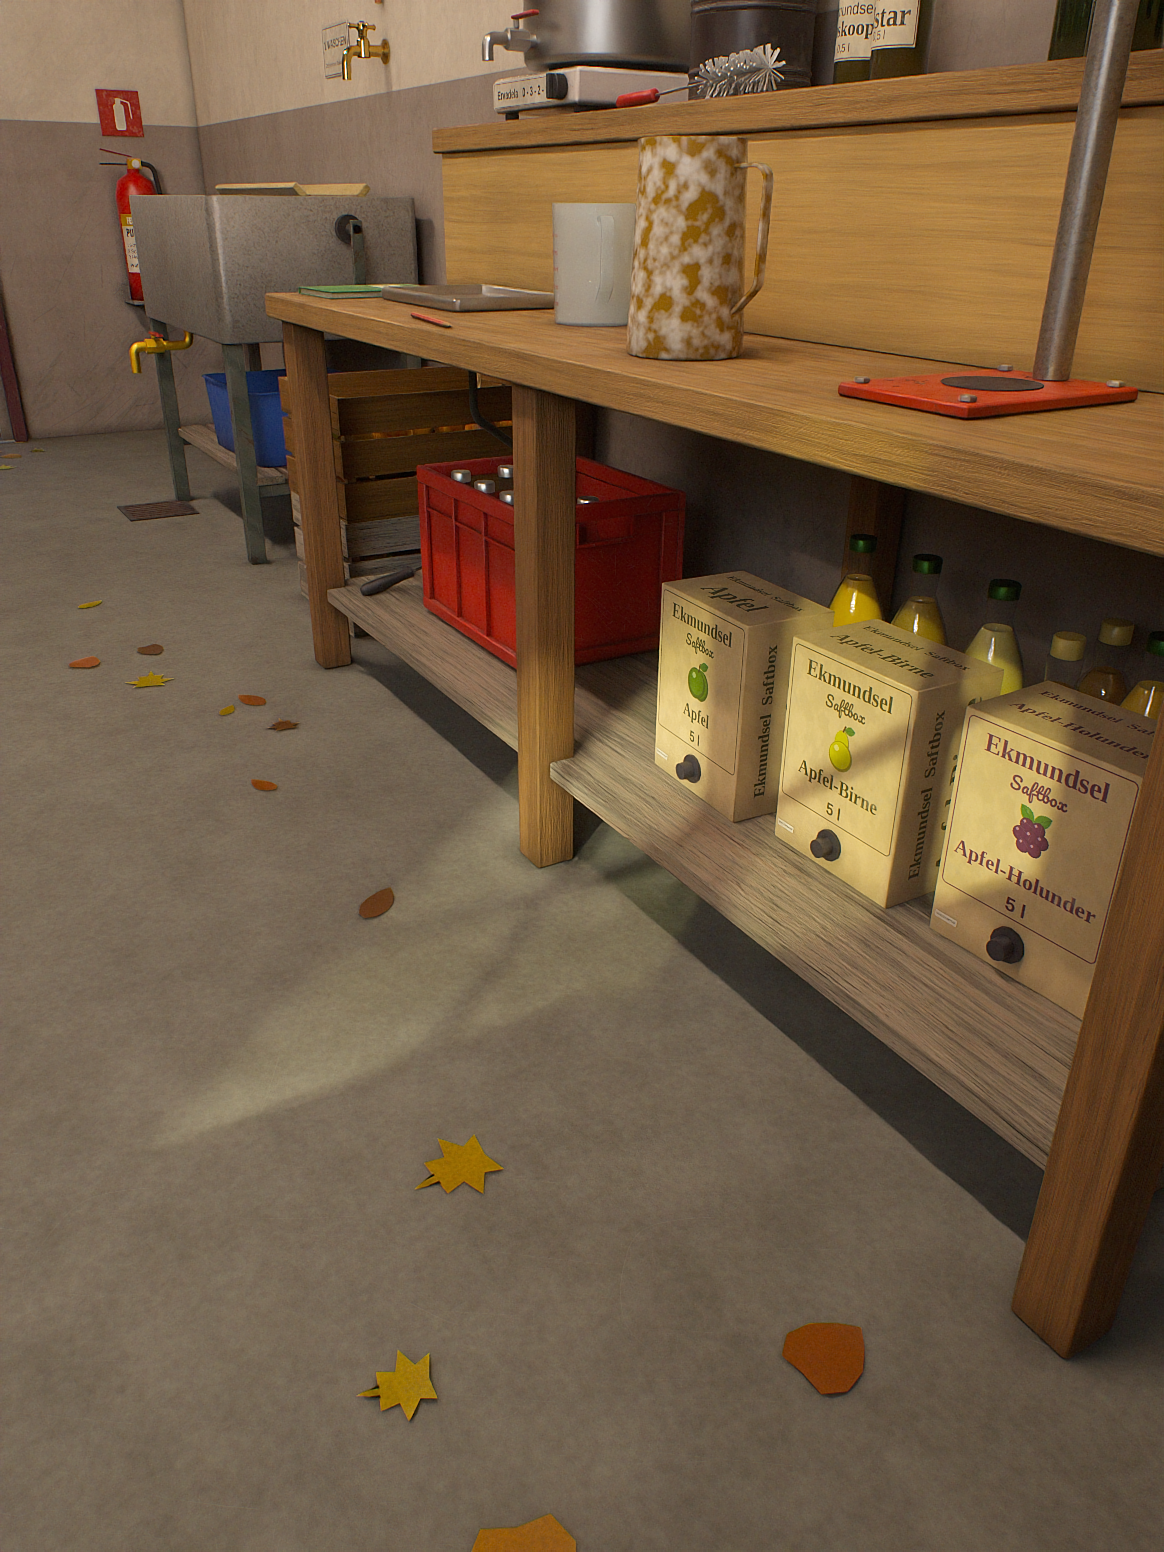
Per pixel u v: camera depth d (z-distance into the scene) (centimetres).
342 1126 118.3
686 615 142.7
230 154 415.4
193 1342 95.8
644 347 124.0
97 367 457.7
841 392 100.7
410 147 290.4
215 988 138.9
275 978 140.7
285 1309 98.8
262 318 276.9
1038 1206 93.4
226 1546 81.3
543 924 151.8
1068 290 99.0
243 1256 103.7
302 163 356.6
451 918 152.9
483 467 208.5
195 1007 135.6
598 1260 103.6
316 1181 111.7
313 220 274.2
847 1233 106.6
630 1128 118.4
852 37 144.7
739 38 154.5
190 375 476.2
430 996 137.8
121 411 468.3
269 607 269.0
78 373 455.1
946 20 149.7
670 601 145.4
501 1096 122.5
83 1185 111.0
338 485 238.3
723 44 155.6
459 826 175.4
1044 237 110.4
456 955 145.4
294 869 163.7
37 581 285.7
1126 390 98.4
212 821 176.2
